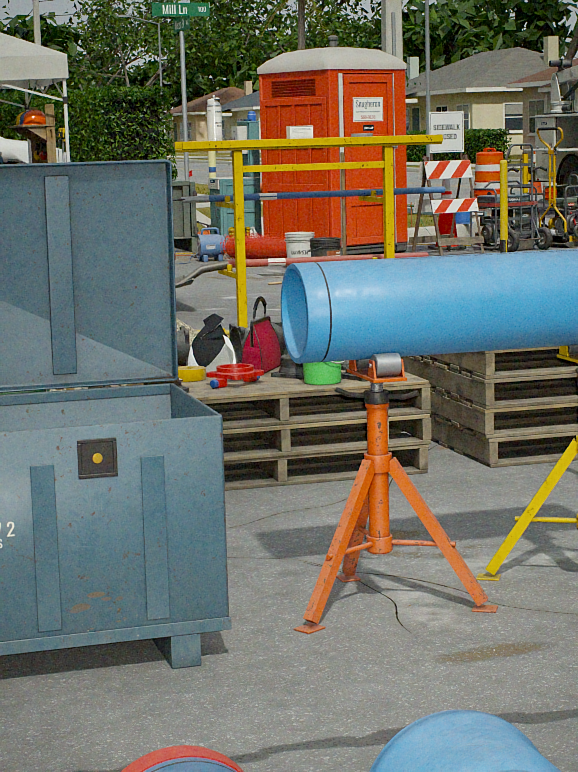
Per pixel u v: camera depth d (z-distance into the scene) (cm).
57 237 463.7
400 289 453.2
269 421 639.5
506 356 714.9
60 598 414.6
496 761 259.7
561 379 725.2
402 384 651.3
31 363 469.3
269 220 1856.0
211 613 426.8
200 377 670.5
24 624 413.2
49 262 464.3
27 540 410.4
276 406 643.3
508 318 462.3
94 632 418.3
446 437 709.9
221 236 1794.6
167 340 479.4
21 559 410.7
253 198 773.8
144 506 417.2
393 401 683.0
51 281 465.4
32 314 466.9
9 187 458.9
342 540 461.4
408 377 664.8
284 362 673.0
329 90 1750.8
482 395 665.3
